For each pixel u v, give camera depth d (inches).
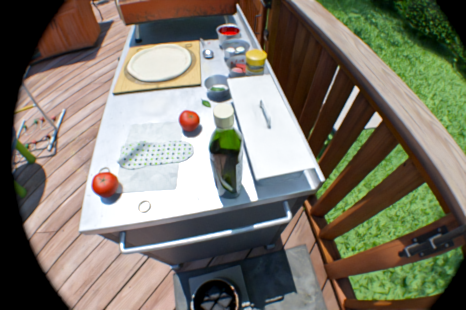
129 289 42.60
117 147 23.27
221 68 32.96
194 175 21.71
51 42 87.47
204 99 28.54
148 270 45.35
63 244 46.41
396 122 21.71
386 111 22.87
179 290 43.36
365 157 29.93
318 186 21.02
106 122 25.40
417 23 173.72
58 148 63.22
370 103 26.40
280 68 56.47
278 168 19.06
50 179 56.51
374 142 27.15
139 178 21.11
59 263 43.53
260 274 46.27
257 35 73.43
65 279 41.59
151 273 45.03
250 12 80.80
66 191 54.83
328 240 48.30
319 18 34.99
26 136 65.40
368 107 29.04
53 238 46.87
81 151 63.05
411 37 186.33
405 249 20.73
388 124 24.01
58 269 42.62
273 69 62.96
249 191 20.96
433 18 157.15
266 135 21.28
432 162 18.04
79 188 55.73
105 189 18.29
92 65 91.15
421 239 20.70
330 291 44.60
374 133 26.82
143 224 18.99
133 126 25.12
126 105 27.29
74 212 51.59
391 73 26.05
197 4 34.32
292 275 46.37
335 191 39.75
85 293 41.05
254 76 26.98
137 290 42.66
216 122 12.47
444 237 16.02
